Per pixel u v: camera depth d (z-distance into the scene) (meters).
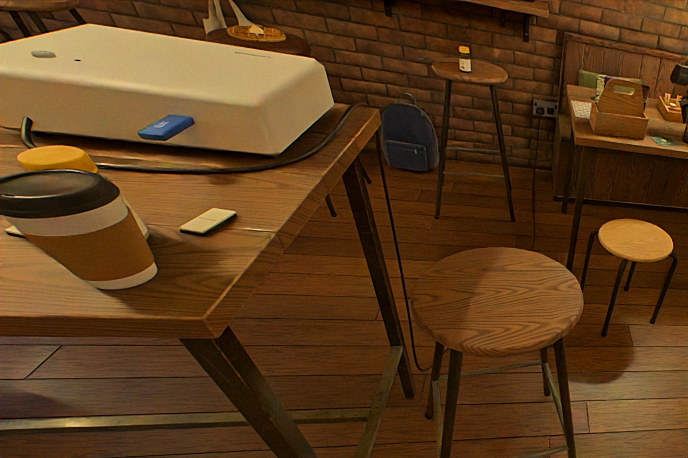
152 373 1.296
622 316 1.907
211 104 0.525
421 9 2.149
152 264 0.400
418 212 2.218
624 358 1.716
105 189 0.344
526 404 1.465
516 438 1.363
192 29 2.065
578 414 1.475
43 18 1.959
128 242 0.368
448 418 0.851
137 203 0.479
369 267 0.991
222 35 1.609
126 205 0.373
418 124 2.336
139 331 0.381
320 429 1.264
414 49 2.265
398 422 1.327
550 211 2.486
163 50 0.589
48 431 0.881
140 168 0.520
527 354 1.635
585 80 2.374
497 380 1.518
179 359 1.347
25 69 0.480
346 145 0.675
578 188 1.740
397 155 2.403
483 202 2.418
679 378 1.692
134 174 0.517
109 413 1.185
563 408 0.980
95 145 0.547
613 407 1.525
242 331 1.469
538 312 0.795
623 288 2.064
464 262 0.864
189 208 0.490
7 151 0.504
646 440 1.449
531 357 1.627
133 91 0.504
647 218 2.650
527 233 2.265
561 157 2.355
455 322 0.736
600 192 2.556
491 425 1.380
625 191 2.578
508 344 0.722
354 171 0.821
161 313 0.377
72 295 0.374
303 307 1.599
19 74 0.478
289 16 2.085
